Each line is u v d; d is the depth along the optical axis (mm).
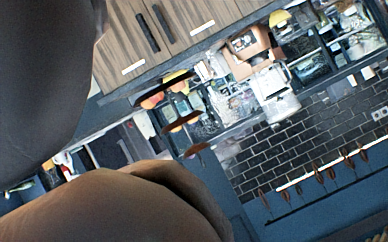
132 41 4582
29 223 55
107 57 4636
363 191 9653
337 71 7156
